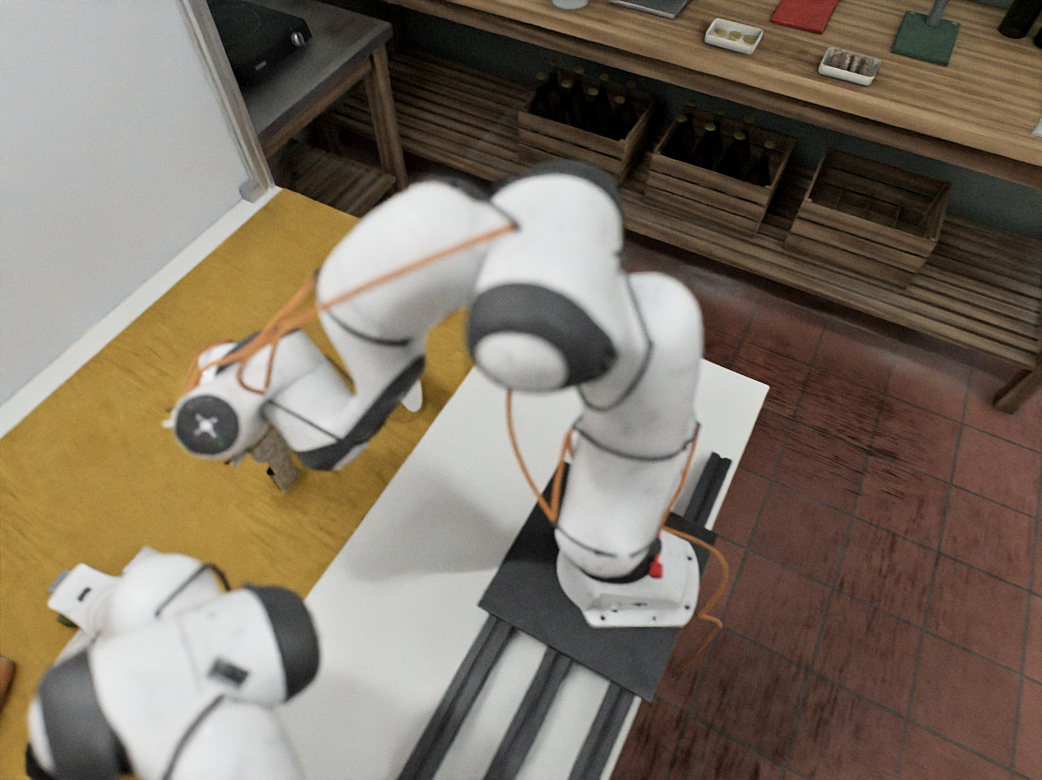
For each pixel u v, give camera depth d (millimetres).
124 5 1197
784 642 1739
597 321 495
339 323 595
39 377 1331
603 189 555
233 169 1569
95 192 1290
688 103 2155
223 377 730
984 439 2082
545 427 1274
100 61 1200
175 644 535
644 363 540
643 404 586
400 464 1227
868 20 1819
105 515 1168
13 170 1144
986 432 2097
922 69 1688
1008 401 2100
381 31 2001
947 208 2355
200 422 705
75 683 499
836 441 2075
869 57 1637
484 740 977
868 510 1947
